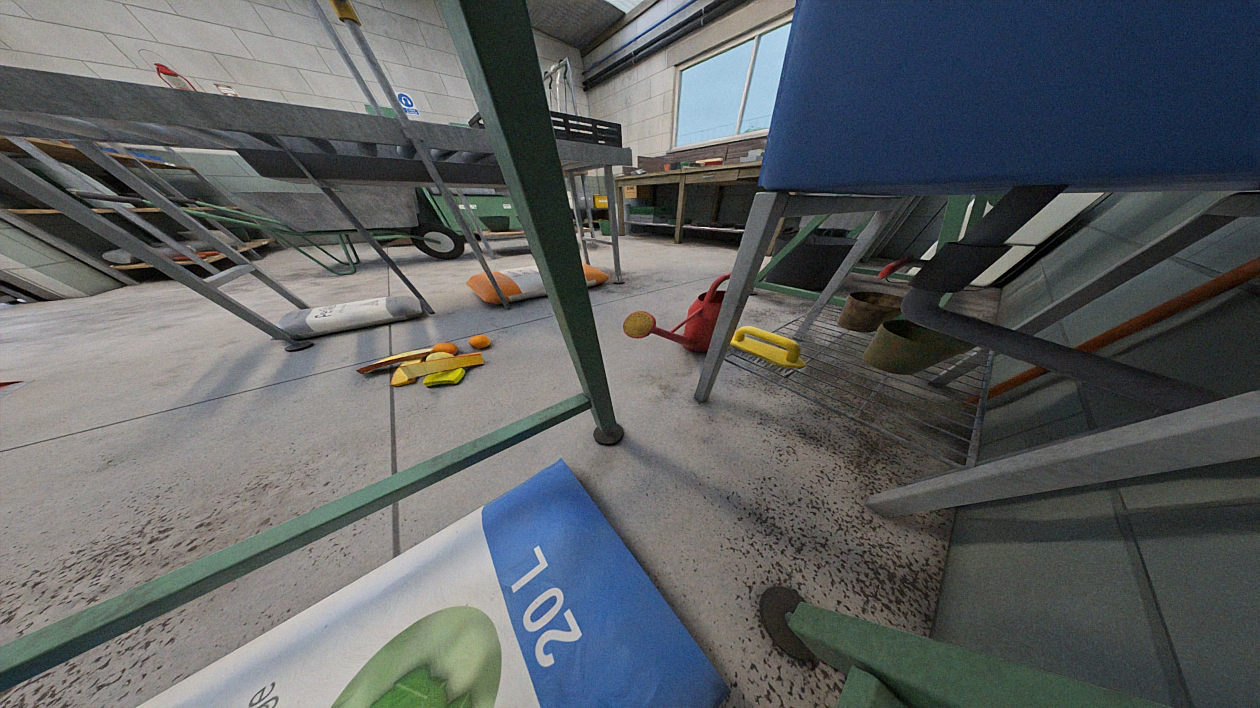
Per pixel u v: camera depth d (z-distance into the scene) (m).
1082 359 0.234
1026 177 0.161
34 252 1.293
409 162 0.766
